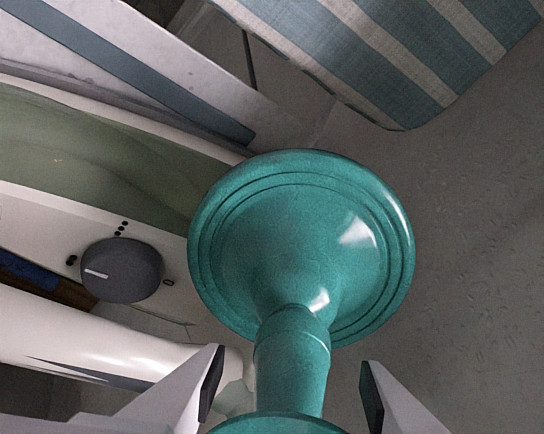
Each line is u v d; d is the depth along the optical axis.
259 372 0.170
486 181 0.341
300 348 0.172
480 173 0.348
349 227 0.224
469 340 0.303
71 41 0.287
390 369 0.338
